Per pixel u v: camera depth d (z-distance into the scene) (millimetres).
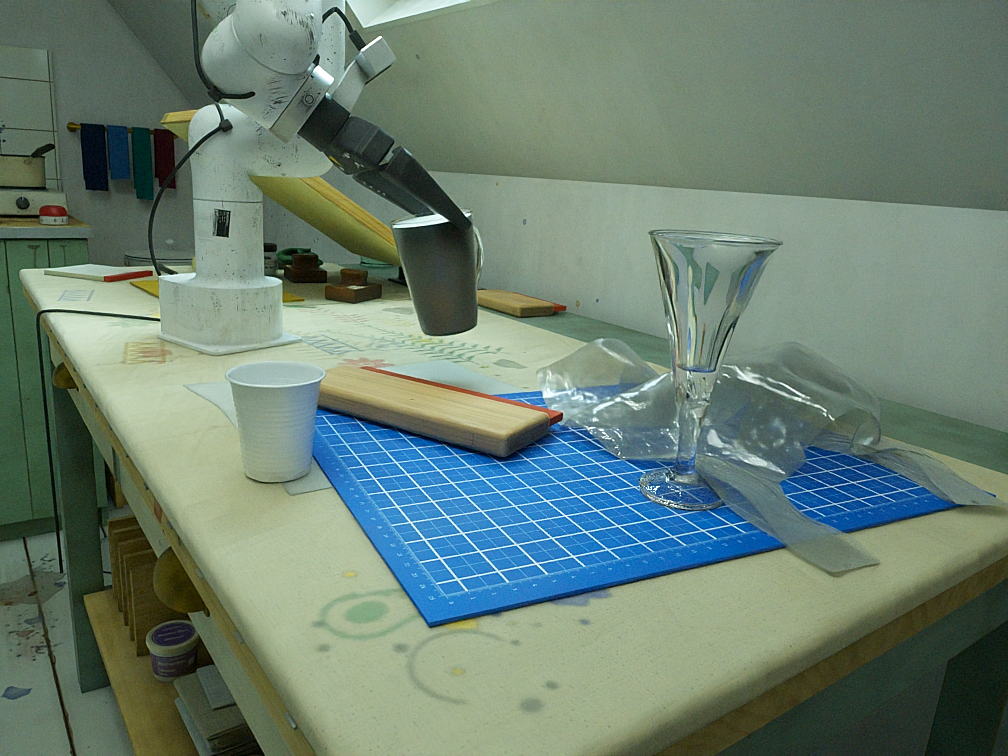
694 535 500
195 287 893
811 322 992
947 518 560
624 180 1230
